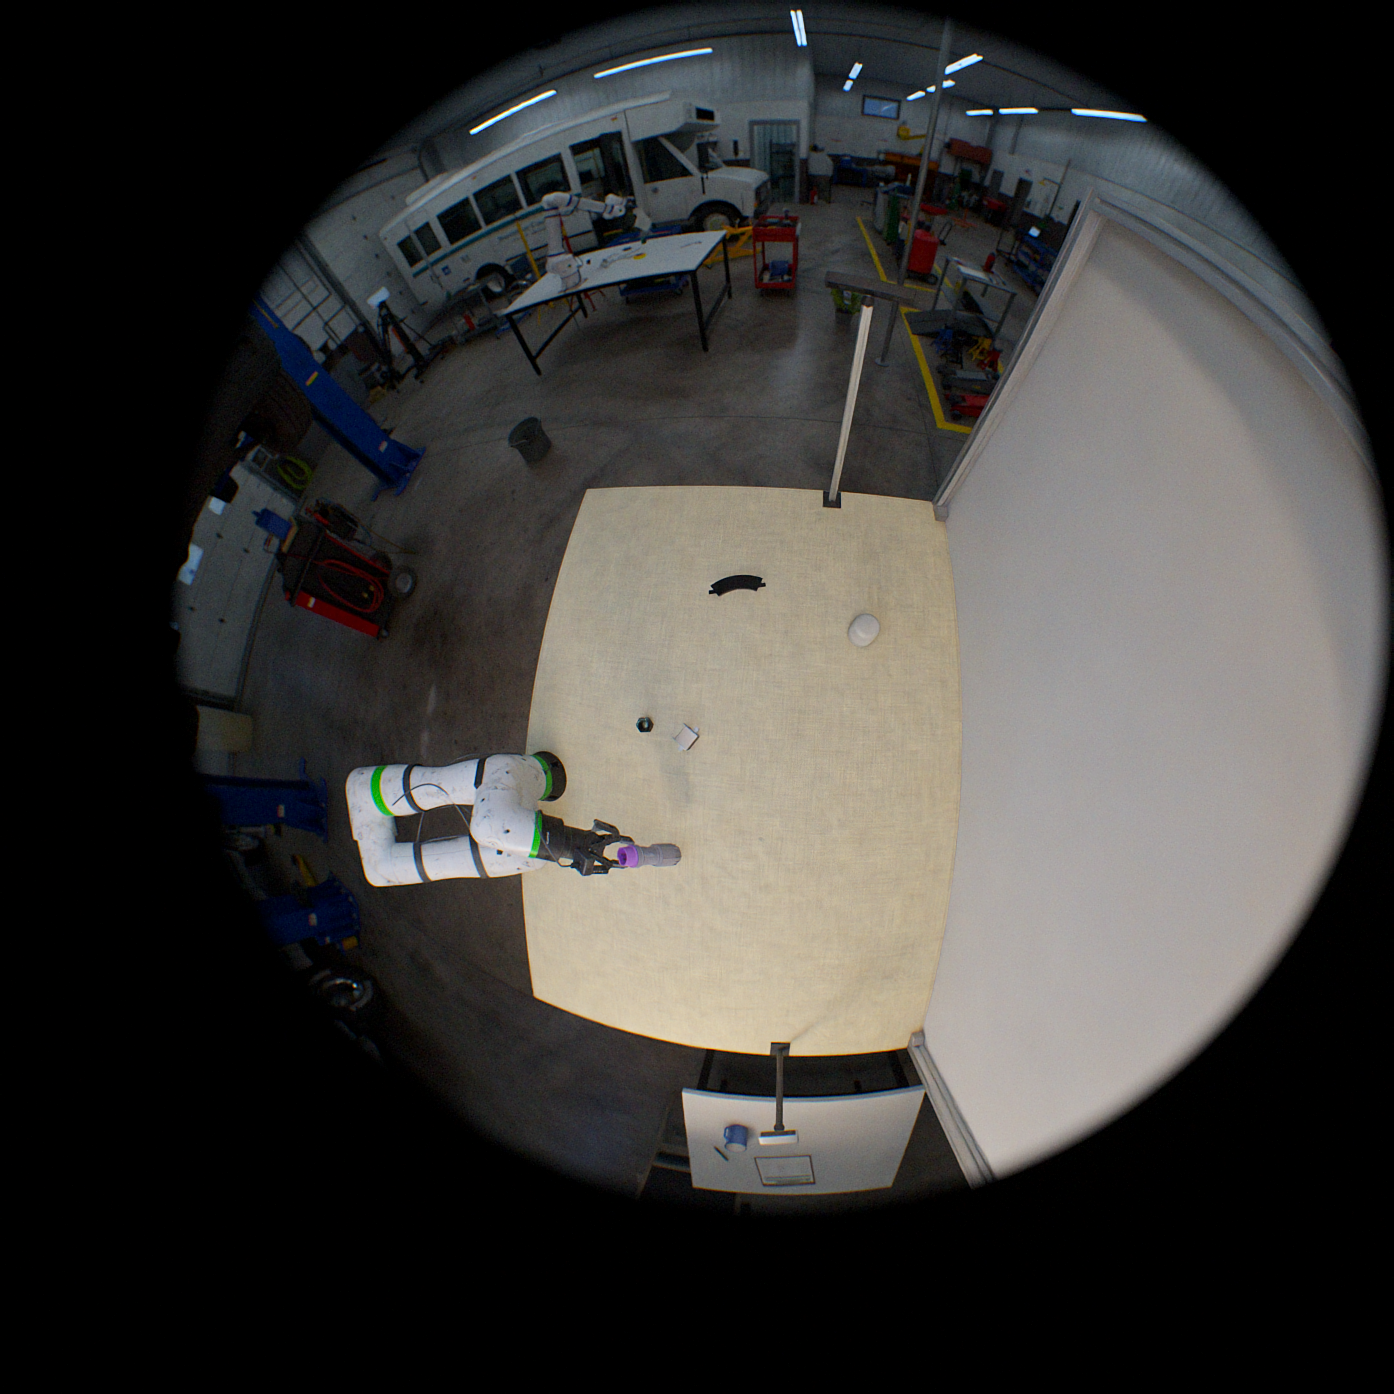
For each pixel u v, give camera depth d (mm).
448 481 2311
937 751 911
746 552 1114
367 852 338
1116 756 370
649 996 635
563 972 637
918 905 756
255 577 1849
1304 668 102
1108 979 200
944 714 946
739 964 697
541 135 1504
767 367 2593
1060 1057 171
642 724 939
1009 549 756
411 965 901
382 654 1763
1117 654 406
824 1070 943
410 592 1904
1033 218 4804
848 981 671
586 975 643
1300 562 110
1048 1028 234
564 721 934
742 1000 647
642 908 752
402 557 2056
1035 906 433
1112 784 363
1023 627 688
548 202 1255
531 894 733
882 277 3448
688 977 673
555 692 963
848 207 5505
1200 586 253
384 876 341
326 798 1258
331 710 1556
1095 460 444
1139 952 182
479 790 512
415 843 445
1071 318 409
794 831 846
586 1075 806
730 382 2525
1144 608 355
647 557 1111
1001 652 773
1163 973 130
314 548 1029
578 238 3391
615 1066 880
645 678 983
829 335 2795
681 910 757
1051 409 544
